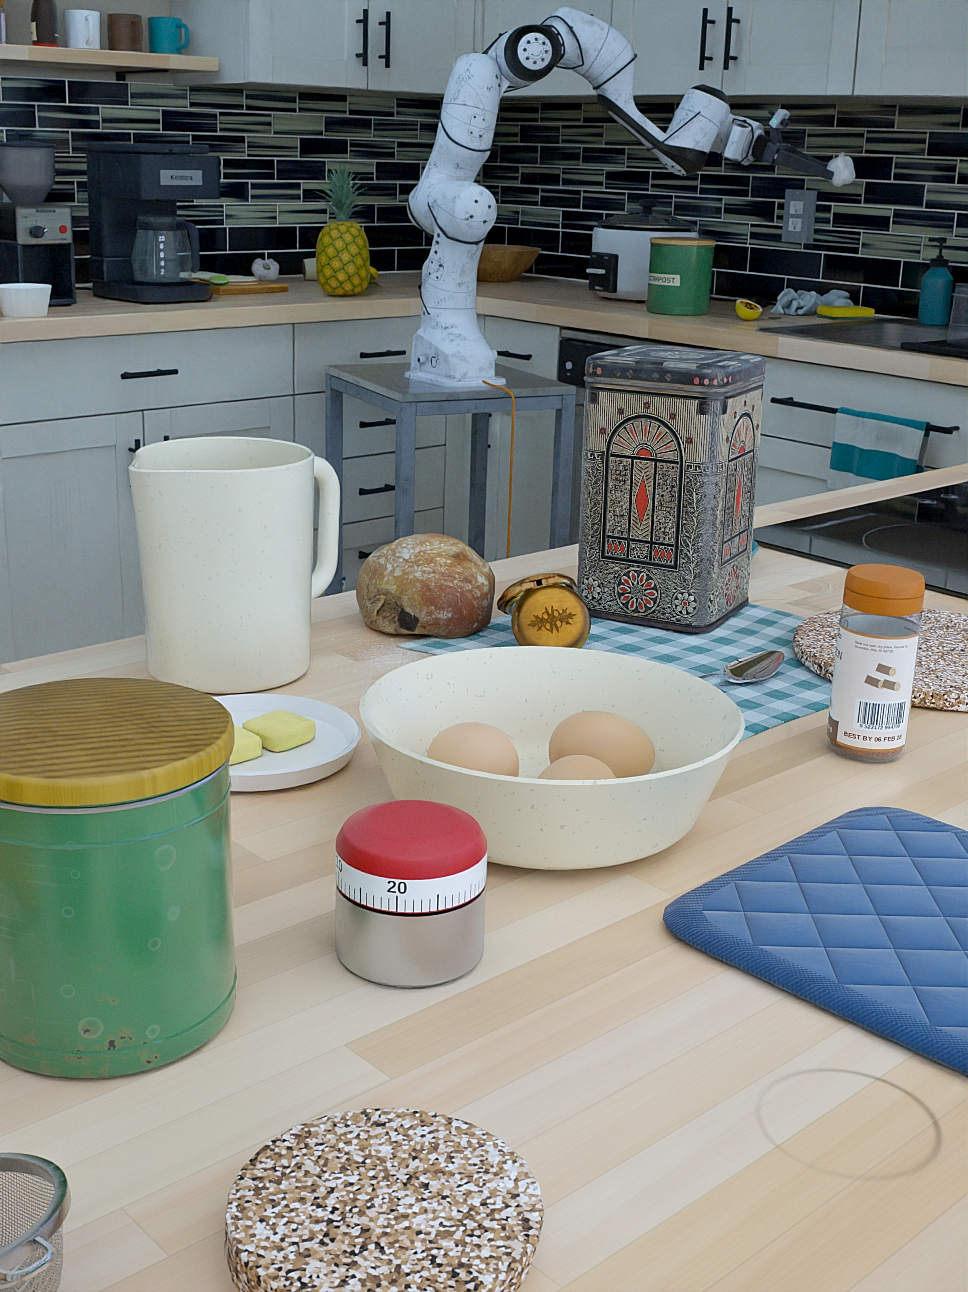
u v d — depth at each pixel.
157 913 0.522
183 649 0.906
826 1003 0.590
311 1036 0.567
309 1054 0.556
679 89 3.309
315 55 3.445
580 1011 0.590
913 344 2.751
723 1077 0.550
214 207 3.722
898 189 3.312
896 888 0.679
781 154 2.996
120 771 0.500
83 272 3.528
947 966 0.613
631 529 1.059
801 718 0.910
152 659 0.927
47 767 0.500
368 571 1.043
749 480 1.087
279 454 0.963
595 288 3.509
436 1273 0.420
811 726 0.897
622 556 1.067
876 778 0.824
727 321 3.167
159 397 3.084
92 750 0.512
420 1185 0.456
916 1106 0.535
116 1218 0.465
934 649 1.005
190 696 0.569
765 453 3.021
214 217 3.729
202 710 0.555
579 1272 0.450
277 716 0.839
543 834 0.673
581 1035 0.574
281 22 3.362
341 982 0.605
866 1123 0.525
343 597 1.124
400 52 3.603
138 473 0.865
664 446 1.030
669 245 3.206
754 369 1.055
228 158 3.712
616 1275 0.449
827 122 3.412
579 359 3.342
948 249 3.251
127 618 3.166
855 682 0.832
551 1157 0.502
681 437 1.023
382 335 3.437
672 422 1.023
